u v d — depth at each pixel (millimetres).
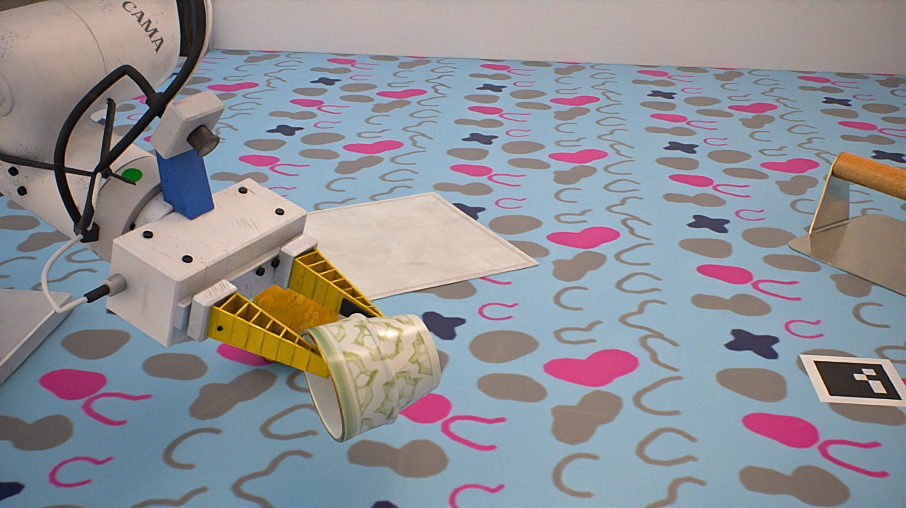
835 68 1670
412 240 1000
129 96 668
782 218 1073
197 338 593
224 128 1333
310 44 1735
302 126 1347
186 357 786
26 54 587
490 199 1110
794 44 1660
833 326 850
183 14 3150
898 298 901
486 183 1157
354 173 1180
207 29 597
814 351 811
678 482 651
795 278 936
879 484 652
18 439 682
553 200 1110
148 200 629
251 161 1213
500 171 1195
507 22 1689
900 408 736
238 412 717
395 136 1313
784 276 940
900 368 788
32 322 798
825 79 1628
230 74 1595
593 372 775
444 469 659
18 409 715
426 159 1231
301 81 1562
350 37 1724
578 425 709
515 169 1202
